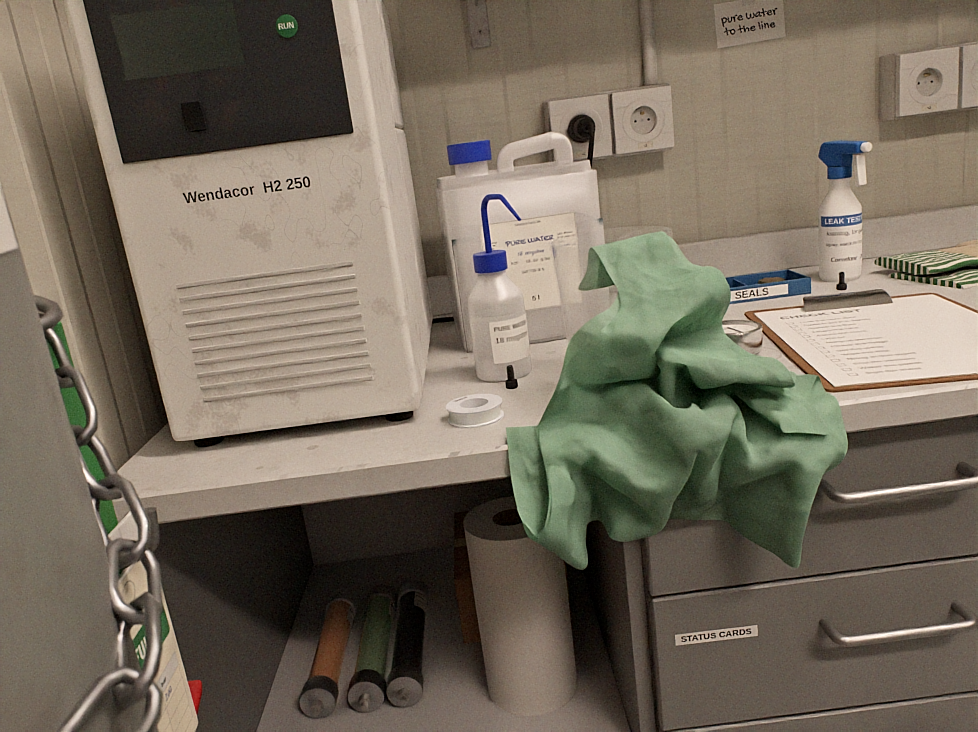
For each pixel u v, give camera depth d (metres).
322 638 1.062
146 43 0.648
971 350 0.735
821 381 0.711
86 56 0.653
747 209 1.217
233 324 0.717
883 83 1.157
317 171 0.683
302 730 0.949
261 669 1.008
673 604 0.747
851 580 0.746
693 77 1.162
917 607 0.756
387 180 0.707
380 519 1.322
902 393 0.667
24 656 0.168
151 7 0.641
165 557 0.772
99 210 0.816
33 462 0.181
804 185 1.210
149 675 0.196
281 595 1.136
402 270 0.738
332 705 0.960
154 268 0.701
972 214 1.210
